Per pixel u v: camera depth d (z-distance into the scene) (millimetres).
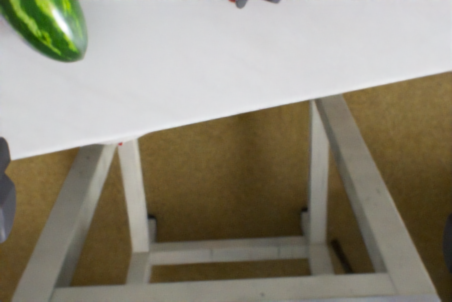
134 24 252
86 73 262
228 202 1294
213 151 1237
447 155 1249
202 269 1376
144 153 1237
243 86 266
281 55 259
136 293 550
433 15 252
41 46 228
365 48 258
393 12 251
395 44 258
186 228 1324
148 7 249
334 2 249
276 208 1303
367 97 1187
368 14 252
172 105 269
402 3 250
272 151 1239
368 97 1187
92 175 747
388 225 624
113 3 248
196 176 1264
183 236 1333
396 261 571
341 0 249
